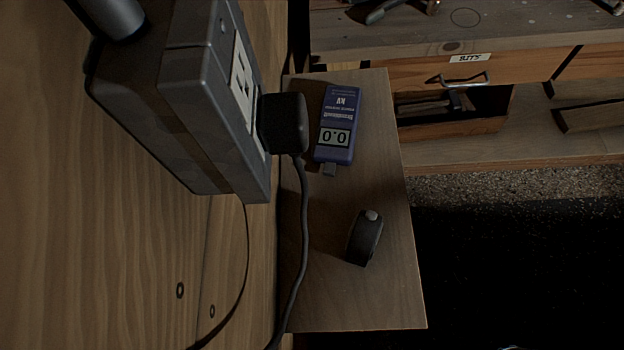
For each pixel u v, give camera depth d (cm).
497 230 141.4
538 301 128.5
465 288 132.8
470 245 139.7
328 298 46.0
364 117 58.1
